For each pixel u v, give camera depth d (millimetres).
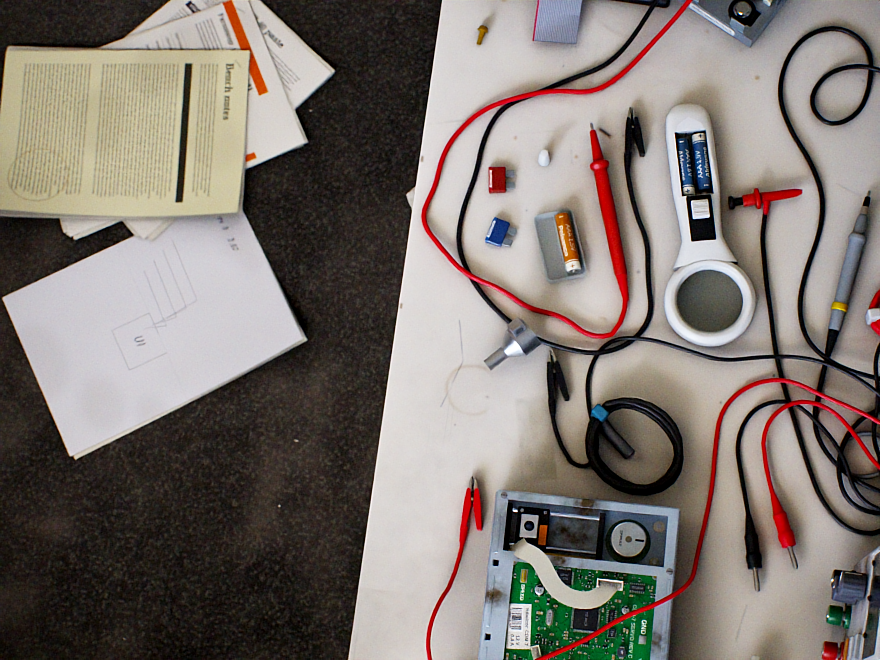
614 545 1214
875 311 1260
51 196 2104
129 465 2036
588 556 1226
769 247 1294
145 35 2160
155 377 2058
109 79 2144
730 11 1322
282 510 2013
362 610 1247
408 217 2089
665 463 1260
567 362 1282
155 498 2025
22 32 2177
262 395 2047
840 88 1321
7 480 2040
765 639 1226
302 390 2046
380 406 2036
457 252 1307
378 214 2092
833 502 1246
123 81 2142
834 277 1286
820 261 1289
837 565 1235
